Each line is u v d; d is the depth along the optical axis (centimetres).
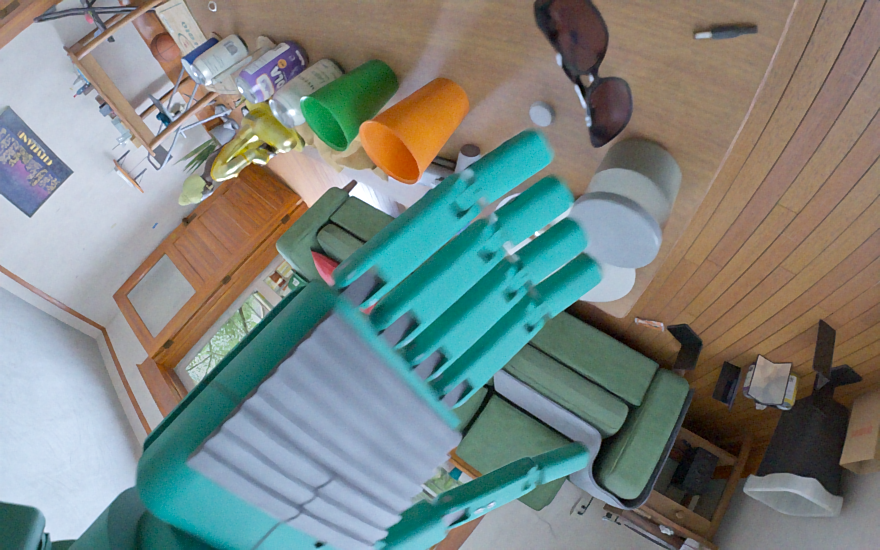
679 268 97.5
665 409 111.2
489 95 40.9
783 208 61.3
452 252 12.5
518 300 13.8
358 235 186.8
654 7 22.1
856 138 41.1
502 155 11.9
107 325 303.3
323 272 186.9
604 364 127.8
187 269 301.7
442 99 41.0
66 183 230.2
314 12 48.3
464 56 38.6
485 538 167.2
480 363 13.6
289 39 58.1
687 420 162.4
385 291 11.5
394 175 45.3
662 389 115.4
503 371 138.2
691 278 96.5
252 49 69.7
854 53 33.8
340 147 49.7
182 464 7.5
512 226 12.7
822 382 63.9
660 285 108.7
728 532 109.2
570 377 127.4
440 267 12.3
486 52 36.3
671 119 28.0
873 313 54.9
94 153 241.3
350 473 9.8
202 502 7.6
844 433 71.2
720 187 70.6
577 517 161.4
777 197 61.0
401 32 41.6
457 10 34.2
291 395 8.8
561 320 141.6
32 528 6.7
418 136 38.4
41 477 122.5
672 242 37.9
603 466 112.4
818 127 45.8
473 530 169.8
